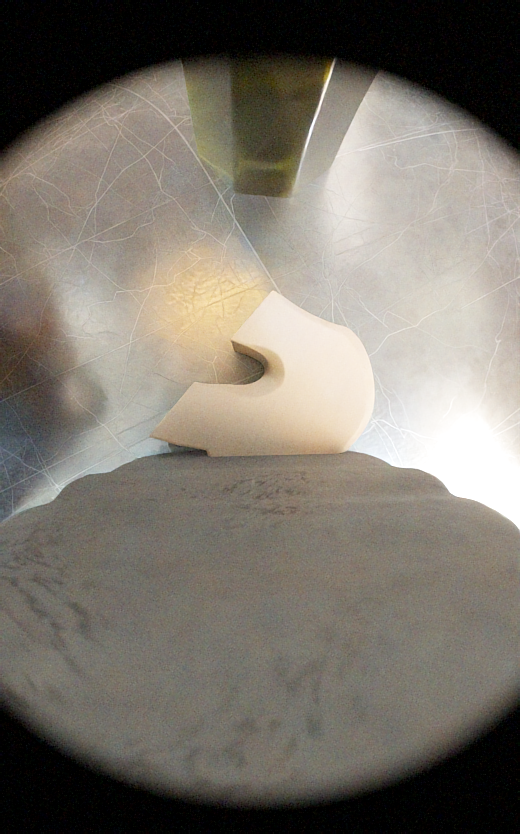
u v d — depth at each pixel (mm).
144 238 116
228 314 121
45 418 122
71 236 115
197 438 100
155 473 83
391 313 123
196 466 94
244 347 102
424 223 120
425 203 119
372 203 118
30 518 55
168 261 118
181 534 51
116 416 123
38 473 124
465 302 123
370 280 121
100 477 80
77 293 118
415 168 117
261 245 118
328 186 117
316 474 80
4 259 115
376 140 115
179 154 113
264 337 97
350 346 99
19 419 122
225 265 119
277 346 98
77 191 113
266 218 117
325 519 55
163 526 53
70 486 75
